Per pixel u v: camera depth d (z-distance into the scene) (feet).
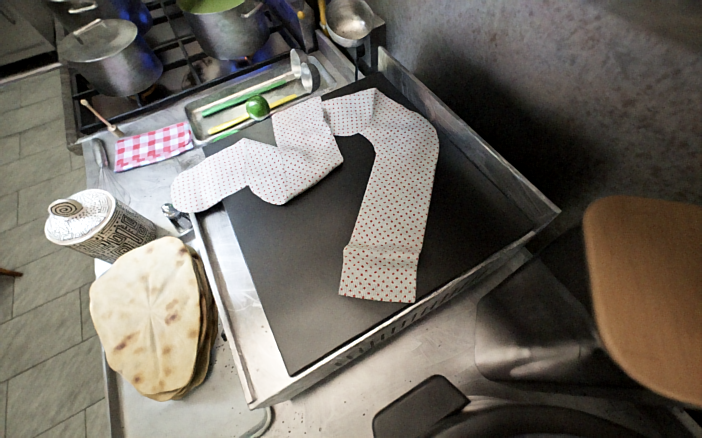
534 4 1.103
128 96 2.956
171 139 2.492
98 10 2.885
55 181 6.338
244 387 1.081
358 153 1.583
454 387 0.986
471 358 1.559
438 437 0.797
